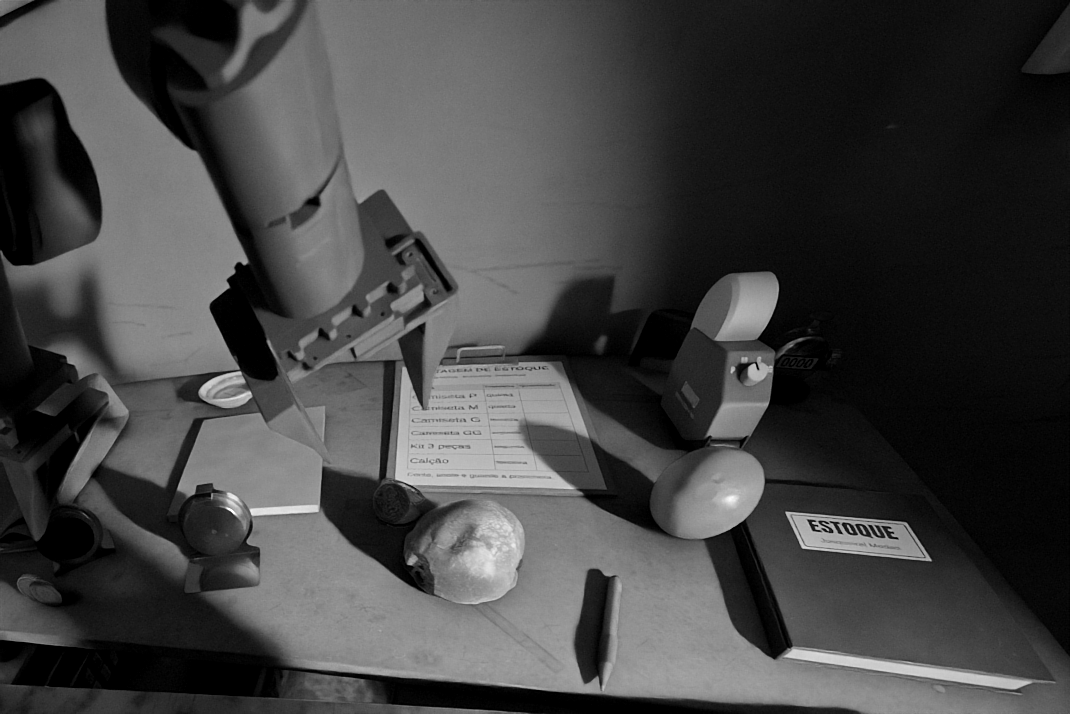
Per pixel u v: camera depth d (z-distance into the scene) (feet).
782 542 1.083
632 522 1.285
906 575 0.963
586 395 1.682
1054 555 1.868
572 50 1.205
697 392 1.310
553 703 1.212
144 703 1.182
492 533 1.104
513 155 1.435
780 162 1.256
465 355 2.028
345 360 2.199
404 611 1.264
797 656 0.957
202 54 0.440
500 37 1.224
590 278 1.655
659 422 1.517
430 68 1.317
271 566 1.456
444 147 1.467
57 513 1.443
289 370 0.783
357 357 0.777
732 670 0.988
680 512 1.112
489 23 1.207
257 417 1.948
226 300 0.879
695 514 1.088
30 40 1.461
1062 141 1.045
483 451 1.559
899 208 1.246
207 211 1.806
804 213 1.327
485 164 1.474
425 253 0.722
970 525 1.895
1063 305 1.279
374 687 3.504
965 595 0.906
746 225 1.396
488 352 1.989
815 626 0.944
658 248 1.519
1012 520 1.819
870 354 1.553
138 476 1.921
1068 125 1.022
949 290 1.348
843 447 1.293
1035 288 1.273
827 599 0.973
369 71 1.357
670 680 1.007
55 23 1.413
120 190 1.805
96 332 2.372
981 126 1.074
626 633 1.095
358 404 1.923
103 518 1.795
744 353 1.172
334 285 0.694
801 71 1.106
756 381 1.155
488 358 1.887
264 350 0.866
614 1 1.110
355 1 1.237
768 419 1.427
